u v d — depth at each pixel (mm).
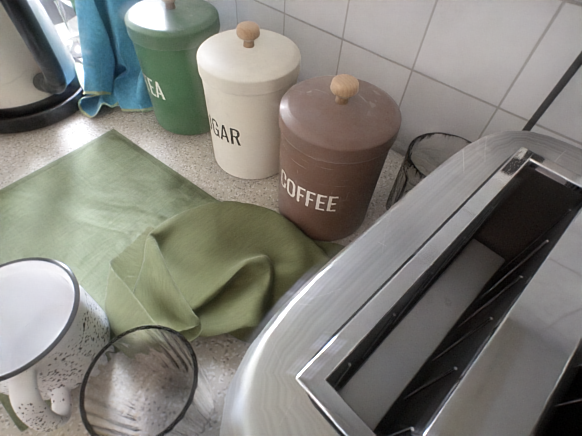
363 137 277
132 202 408
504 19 312
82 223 387
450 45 355
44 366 238
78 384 282
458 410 116
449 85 378
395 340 200
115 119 501
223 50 348
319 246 372
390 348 197
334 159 282
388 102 306
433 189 178
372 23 398
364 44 420
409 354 196
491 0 311
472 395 119
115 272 343
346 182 306
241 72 329
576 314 138
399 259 152
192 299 321
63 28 655
